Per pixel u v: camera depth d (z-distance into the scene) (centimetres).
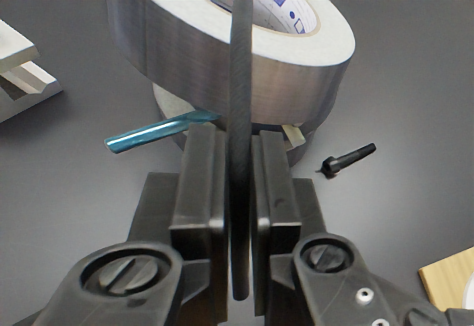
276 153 7.6
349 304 5.3
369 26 46.4
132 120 29.2
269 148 7.7
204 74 17.2
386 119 42.9
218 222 5.6
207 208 5.6
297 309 6.0
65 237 24.9
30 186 24.8
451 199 44.2
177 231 5.1
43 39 27.8
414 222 40.3
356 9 46.1
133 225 5.7
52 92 26.7
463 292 39.3
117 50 30.2
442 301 37.5
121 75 29.8
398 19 49.7
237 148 7.8
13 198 24.1
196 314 5.4
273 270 6.0
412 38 49.9
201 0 16.8
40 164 25.4
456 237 42.8
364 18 46.4
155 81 17.8
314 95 21.2
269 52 17.5
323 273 5.6
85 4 30.1
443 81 50.4
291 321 6.3
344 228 35.7
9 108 24.6
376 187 39.2
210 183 6.1
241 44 7.9
